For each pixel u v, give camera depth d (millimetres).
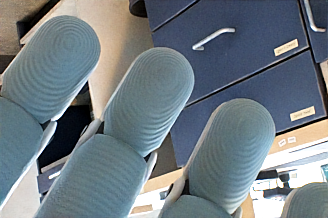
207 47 1586
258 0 1431
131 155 116
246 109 115
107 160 114
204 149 115
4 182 104
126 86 120
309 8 1262
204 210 110
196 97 1629
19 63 112
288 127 1366
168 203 115
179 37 1682
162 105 119
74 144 2638
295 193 103
